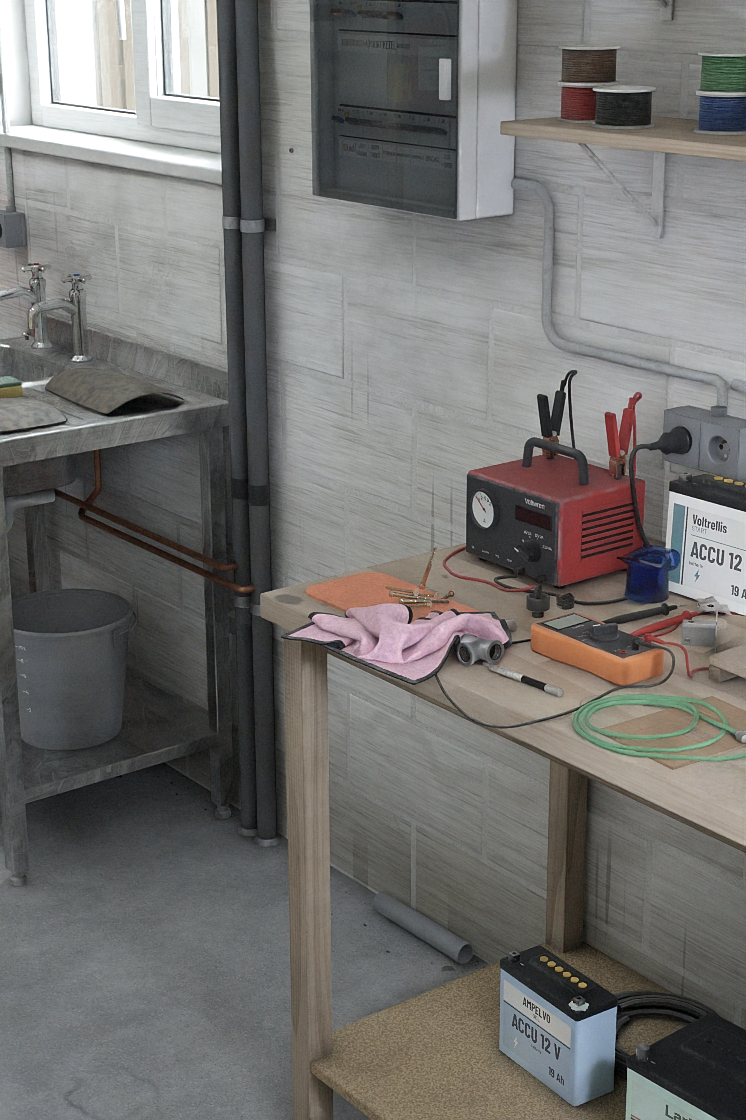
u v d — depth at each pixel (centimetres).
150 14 390.5
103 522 426.9
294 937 280.4
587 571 264.2
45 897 366.9
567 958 312.7
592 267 285.5
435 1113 271.9
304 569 365.2
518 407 305.4
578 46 257.9
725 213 262.8
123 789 413.1
